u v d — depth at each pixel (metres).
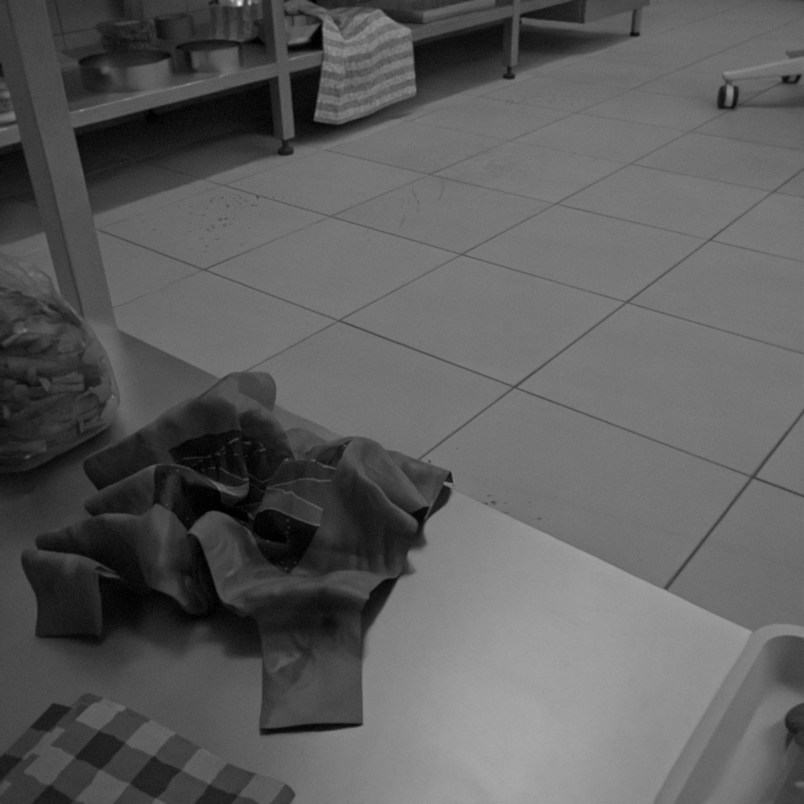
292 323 1.381
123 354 0.854
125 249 1.657
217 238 1.694
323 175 2.007
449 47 3.255
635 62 2.957
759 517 0.960
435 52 3.182
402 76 2.362
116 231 1.738
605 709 0.491
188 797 0.437
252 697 0.503
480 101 2.554
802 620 0.832
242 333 1.356
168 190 1.943
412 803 0.445
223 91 2.666
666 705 0.492
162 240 1.692
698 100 2.504
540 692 0.502
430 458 1.067
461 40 3.366
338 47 2.144
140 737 0.468
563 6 2.995
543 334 1.330
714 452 1.065
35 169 0.800
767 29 3.409
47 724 0.487
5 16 0.721
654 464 1.046
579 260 1.563
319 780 0.457
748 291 1.440
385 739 0.478
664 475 1.027
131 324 1.392
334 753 0.471
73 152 0.801
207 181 1.990
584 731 0.479
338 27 2.203
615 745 0.471
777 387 1.187
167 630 0.548
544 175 1.969
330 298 1.455
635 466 1.044
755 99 2.500
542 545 0.607
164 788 0.442
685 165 2.006
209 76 1.910
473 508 0.642
